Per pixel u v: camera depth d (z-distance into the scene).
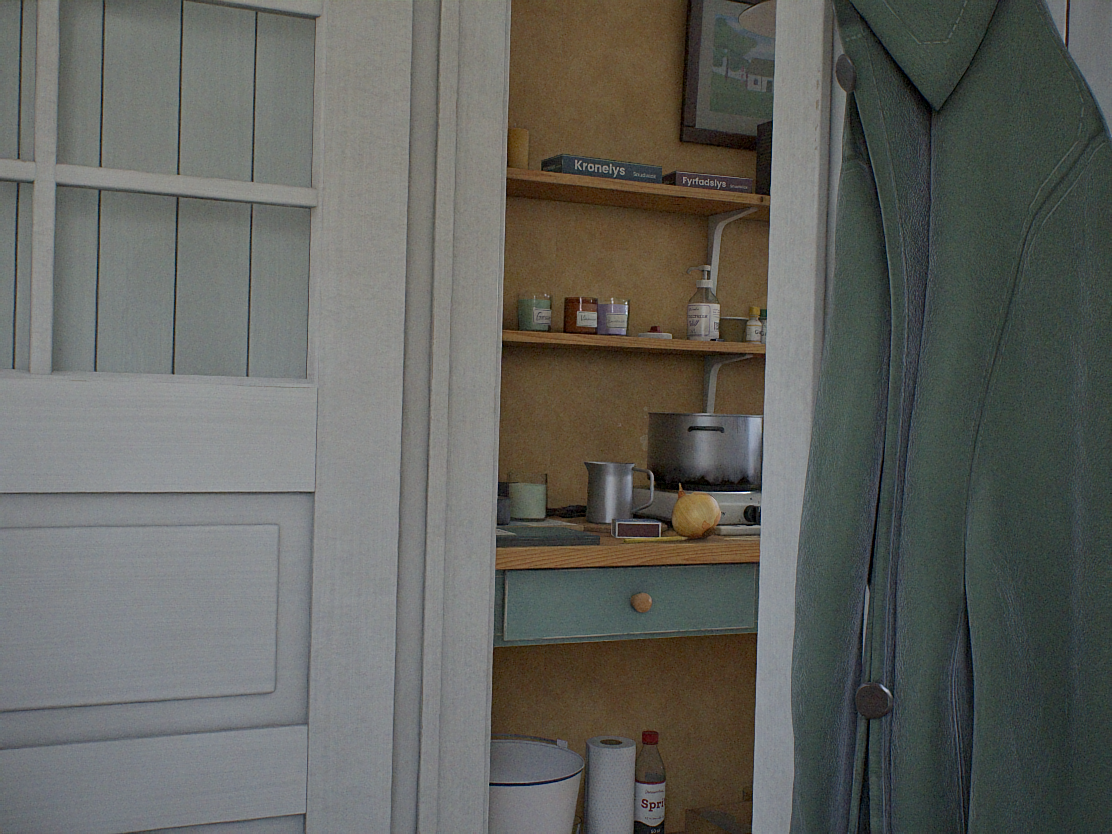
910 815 0.659
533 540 2.028
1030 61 0.628
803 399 0.907
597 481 2.325
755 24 2.579
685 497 2.184
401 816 1.764
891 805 0.667
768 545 0.941
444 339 1.766
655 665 2.836
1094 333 0.611
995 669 0.625
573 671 2.754
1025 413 0.648
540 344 2.561
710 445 2.432
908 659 0.655
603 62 2.756
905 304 0.663
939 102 0.642
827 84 0.902
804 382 0.906
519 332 2.471
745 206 2.719
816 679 0.675
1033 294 0.640
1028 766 0.627
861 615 0.684
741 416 2.446
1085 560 0.620
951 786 0.655
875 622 0.665
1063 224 0.626
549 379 2.718
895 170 0.658
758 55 2.894
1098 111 0.608
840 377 0.677
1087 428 0.616
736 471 2.445
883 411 0.671
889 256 0.656
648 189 2.581
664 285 2.828
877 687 0.662
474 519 1.800
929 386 0.655
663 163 2.821
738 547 2.165
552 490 2.726
